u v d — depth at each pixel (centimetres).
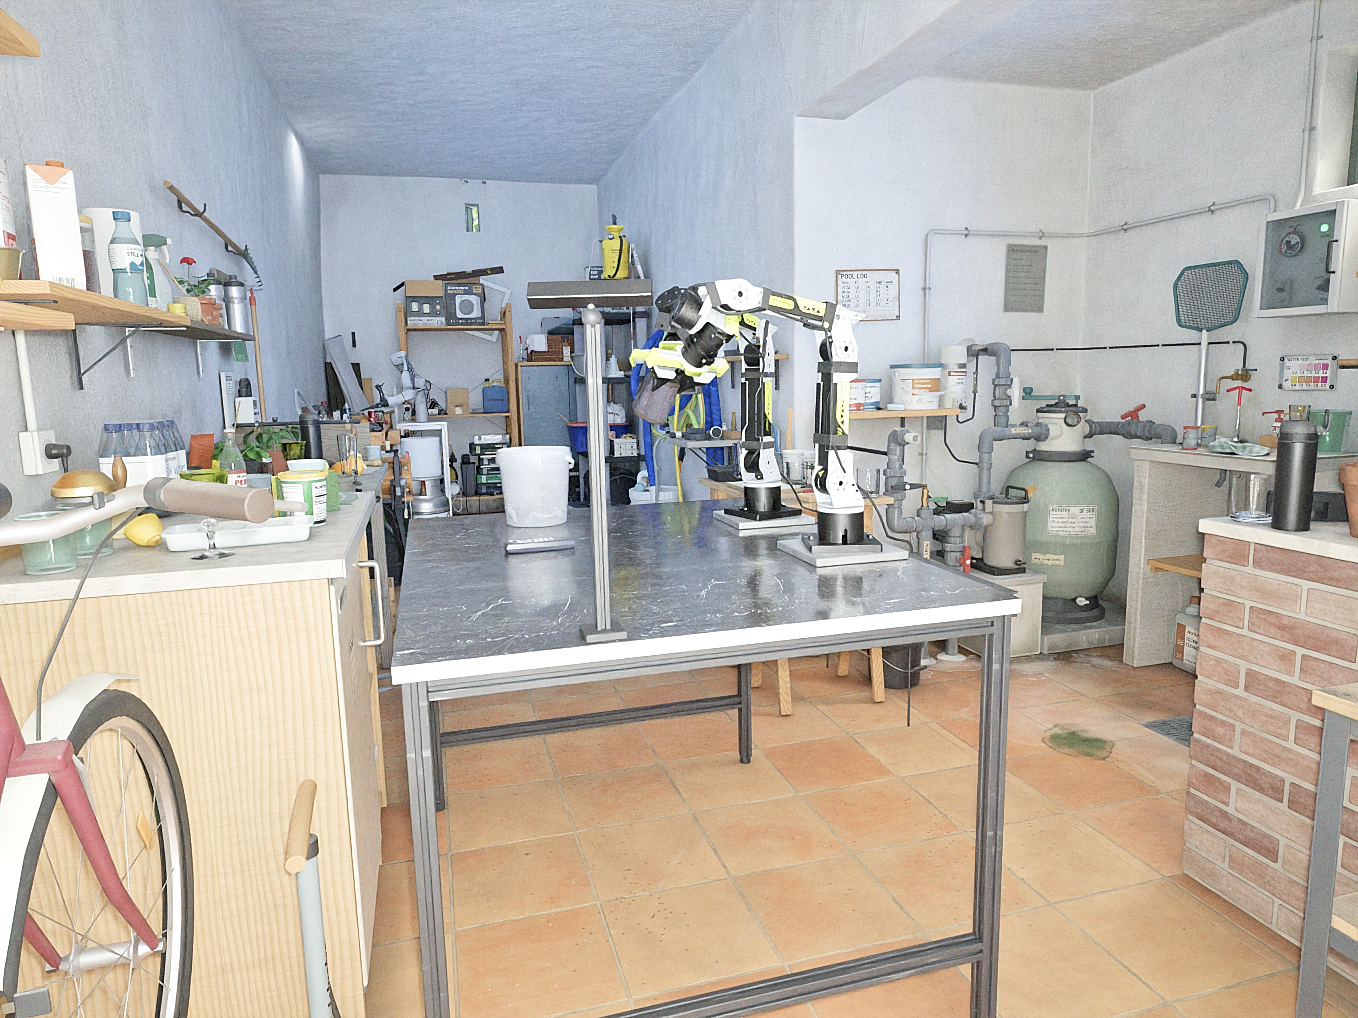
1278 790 178.9
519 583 156.7
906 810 235.6
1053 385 415.5
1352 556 160.9
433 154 644.2
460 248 731.5
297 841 121.1
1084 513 362.9
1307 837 173.7
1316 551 167.4
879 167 375.0
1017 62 358.7
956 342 397.7
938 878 203.9
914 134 377.6
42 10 192.8
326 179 695.2
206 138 338.8
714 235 467.9
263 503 78.0
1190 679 328.0
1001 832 145.8
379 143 609.2
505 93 507.6
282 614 144.2
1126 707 302.7
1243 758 187.0
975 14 259.9
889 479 337.9
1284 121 312.5
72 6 210.0
